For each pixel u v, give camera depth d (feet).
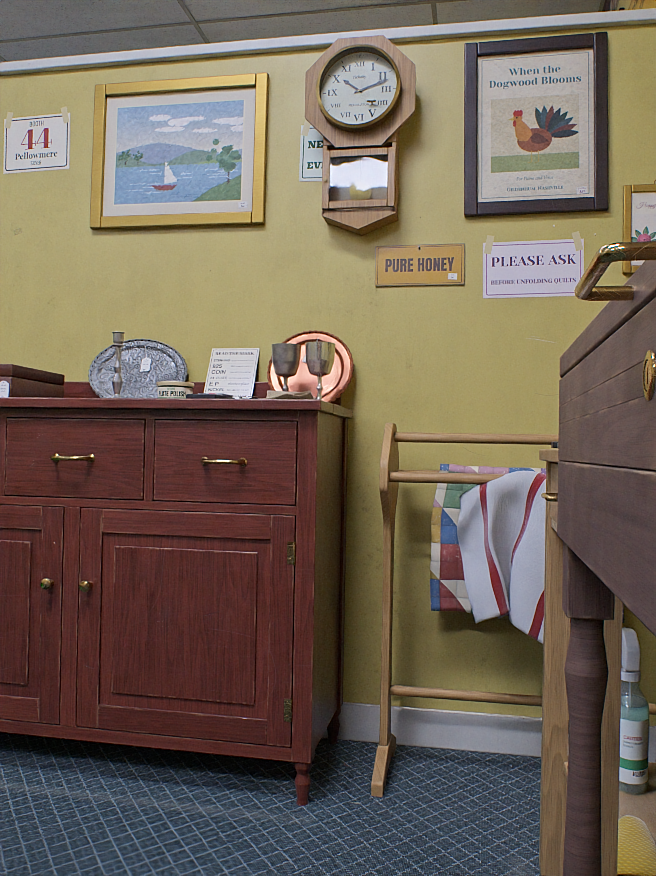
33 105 7.710
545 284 6.734
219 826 5.307
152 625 5.858
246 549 5.746
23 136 7.720
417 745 6.825
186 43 13.778
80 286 7.570
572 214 6.706
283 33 13.394
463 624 6.810
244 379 7.077
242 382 7.066
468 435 6.199
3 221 7.745
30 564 6.067
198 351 7.326
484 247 6.840
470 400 6.839
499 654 6.746
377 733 6.894
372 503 6.984
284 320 7.174
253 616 5.710
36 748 6.596
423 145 6.963
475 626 6.790
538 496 5.691
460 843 5.135
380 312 7.006
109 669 5.933
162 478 5.858
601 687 2.670
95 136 7.495
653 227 6.541
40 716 6.010
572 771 2.702
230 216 7.220
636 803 4.178
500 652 6.745
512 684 6.720
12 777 6.007
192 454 5.817
